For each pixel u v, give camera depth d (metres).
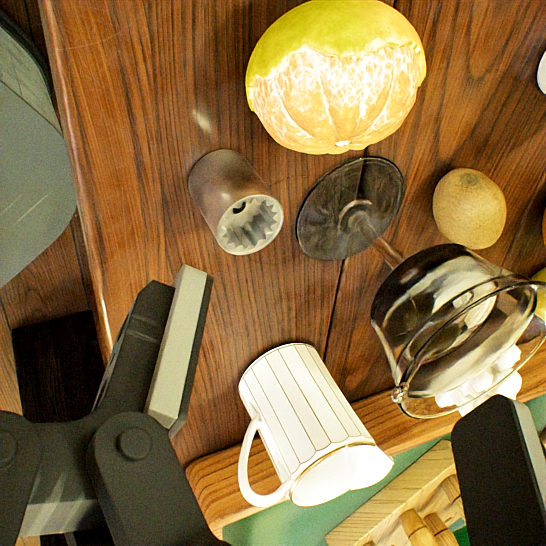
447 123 0.334
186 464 0.456
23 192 0.705
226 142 0.279
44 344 1.190
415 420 0.491
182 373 0.099
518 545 0.121
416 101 0.313
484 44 0.307
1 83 0.615
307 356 0.400
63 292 1.210
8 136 0.654
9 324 1.204
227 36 0.245
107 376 0.103
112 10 0.219
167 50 0.238
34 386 1.110
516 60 0.325
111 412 0.093
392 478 0.620
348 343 0.442
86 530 0.093
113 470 0.082
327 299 0.395
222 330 0.369
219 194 0.258
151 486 0.083
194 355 0.103
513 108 0.350
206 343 0.370
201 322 0.109
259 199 0.256
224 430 0.448
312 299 0.388
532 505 0.122
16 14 0.845
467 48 0.304
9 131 0.651
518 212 0.425
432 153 0.345
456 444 0.150
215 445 0.456
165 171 0.275
